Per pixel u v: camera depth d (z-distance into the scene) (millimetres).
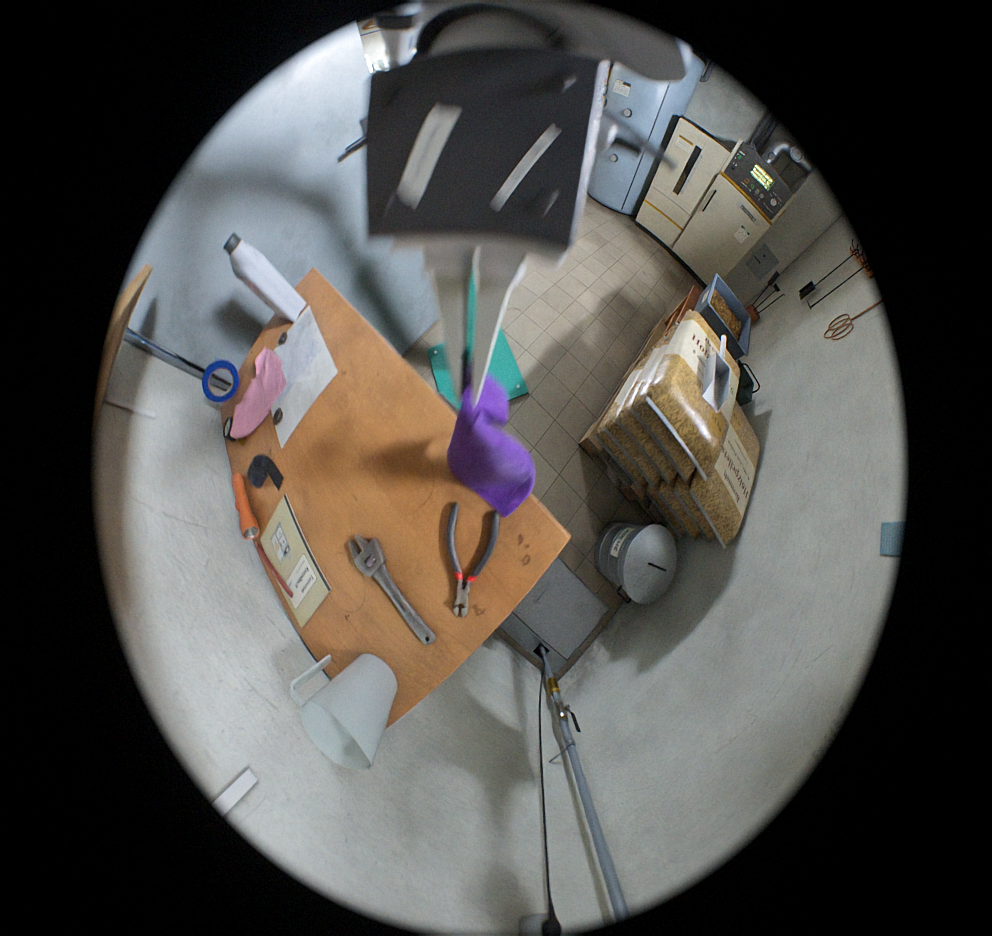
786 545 359
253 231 234
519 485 308
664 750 323
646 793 244
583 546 1129
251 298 359
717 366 537
